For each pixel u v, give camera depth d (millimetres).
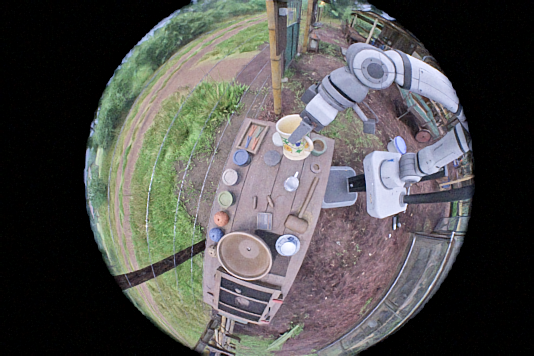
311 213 642
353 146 1537
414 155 270
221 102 1677
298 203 652
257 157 696
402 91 1183
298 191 662
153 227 1363
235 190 668
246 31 2630
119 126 1863
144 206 1334
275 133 691
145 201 1368
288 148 331
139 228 1297
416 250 911
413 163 273
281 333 942
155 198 1393
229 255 547
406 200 398
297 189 664
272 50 652
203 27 2408
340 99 151
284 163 688
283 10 212
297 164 686
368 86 111
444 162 106
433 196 210
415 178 268
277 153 671
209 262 591
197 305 1059
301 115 198
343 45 2261
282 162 689
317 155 679
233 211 649
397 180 372
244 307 494
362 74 95
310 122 200
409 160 290
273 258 601
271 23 364
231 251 566
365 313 873
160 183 1524
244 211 648
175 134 1616
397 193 452
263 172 682
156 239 1280
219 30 3314
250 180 676
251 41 2259
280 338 818
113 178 1534
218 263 592
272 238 622
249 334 909
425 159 192
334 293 1172
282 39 531
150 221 1400
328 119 174
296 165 685
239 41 2274
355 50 71
